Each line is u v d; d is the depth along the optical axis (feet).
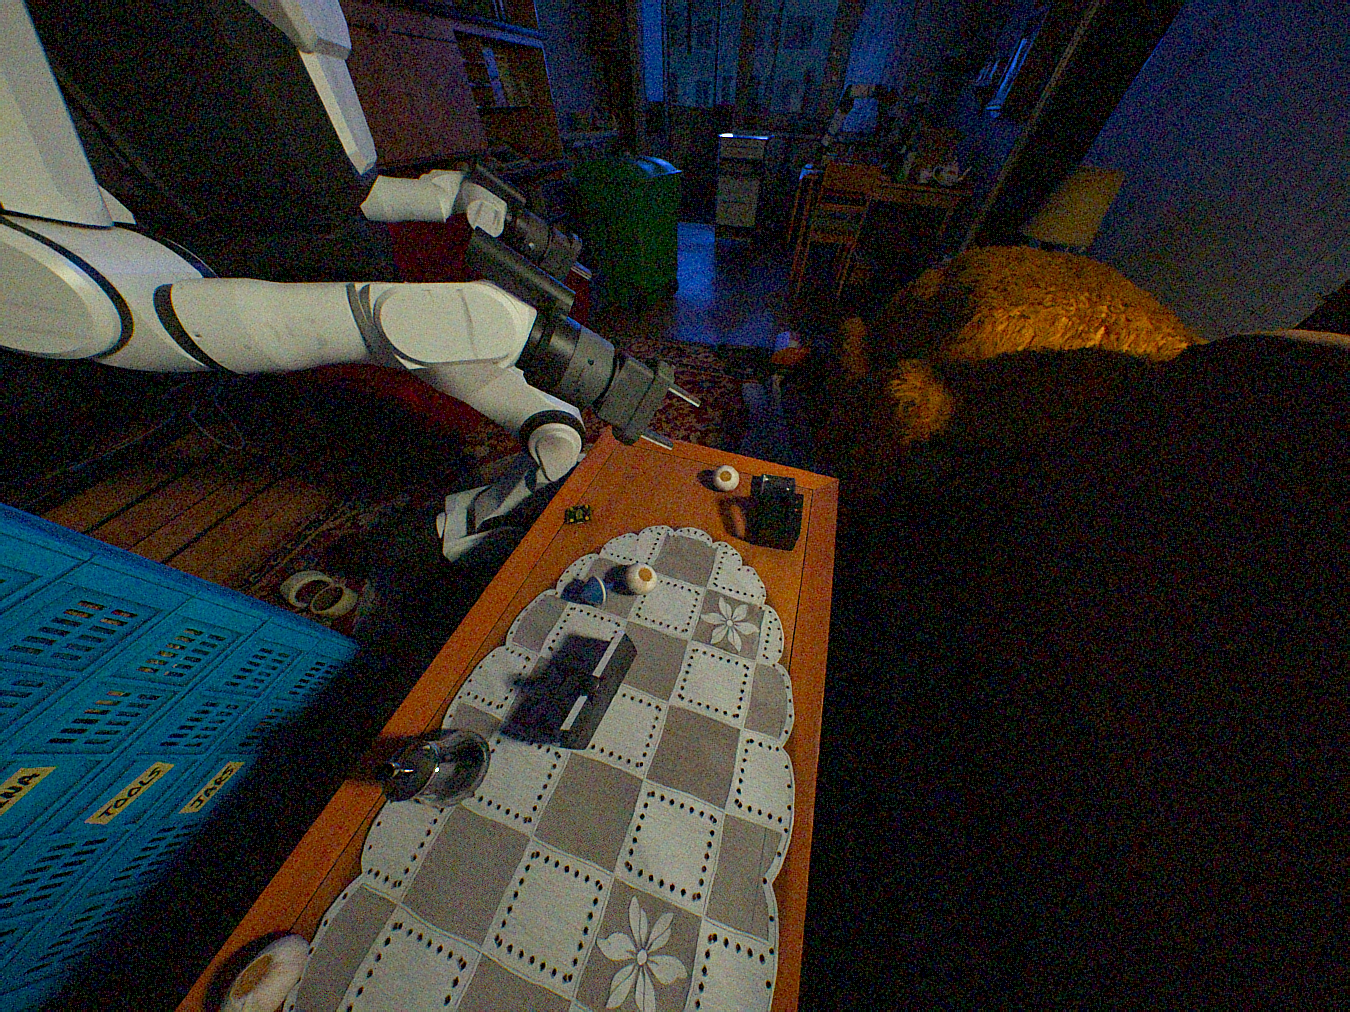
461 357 0.956
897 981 1.351
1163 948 0.883
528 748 1.417
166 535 3.010
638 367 1.279
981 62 8.082
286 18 0.870
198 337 0.775
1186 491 1.200
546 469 2.446
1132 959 0.945
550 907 1.130
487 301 0.907
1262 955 0.744
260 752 2.196
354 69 3.995
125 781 1.640
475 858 1.206
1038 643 1.541
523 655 1.657
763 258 11.285
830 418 3.470
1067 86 5.567
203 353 0.802
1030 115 5.905
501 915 1.114
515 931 1.092
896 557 2.583
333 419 4.642
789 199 12.190
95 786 1.551
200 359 0.810
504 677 1.590
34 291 0.601
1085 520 1.505
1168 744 1.018
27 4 0.708
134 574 1.520
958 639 2.192
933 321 3.601
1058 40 5.440
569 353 1.108
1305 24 2.578
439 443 4.295
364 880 1.150
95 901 1.640
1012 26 7.031
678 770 1.401
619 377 1.262
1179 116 3.414
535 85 7.130
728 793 1.346
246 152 0.987
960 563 2.313
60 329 0.637
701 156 16.209
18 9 0.557
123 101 0.845
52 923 1.515
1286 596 0.910
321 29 0.978
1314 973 0.684
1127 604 1.246
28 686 1.337
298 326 0.838
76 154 0.652
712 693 1.581
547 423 2.247
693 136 14.804
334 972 1.023
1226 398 1.205
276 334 0.828
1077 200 3.663
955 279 3.667
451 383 1.832
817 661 1.697
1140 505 1.329
